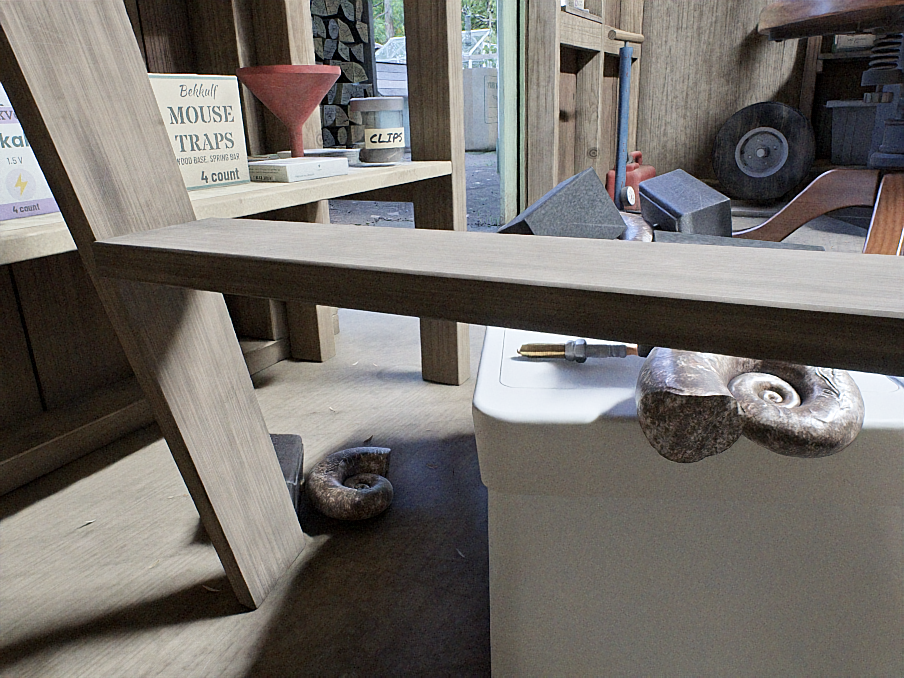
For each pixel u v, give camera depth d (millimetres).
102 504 708
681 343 228
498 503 399
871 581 383
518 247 305
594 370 423
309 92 773
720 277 242
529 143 2146
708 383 316
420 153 894
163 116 583
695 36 2815
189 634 525
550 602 410
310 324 1075
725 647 407
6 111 461
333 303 294
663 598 401
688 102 2901
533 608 413
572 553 398
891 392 377
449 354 968
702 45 2813
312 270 293
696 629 406
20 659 507
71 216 356
